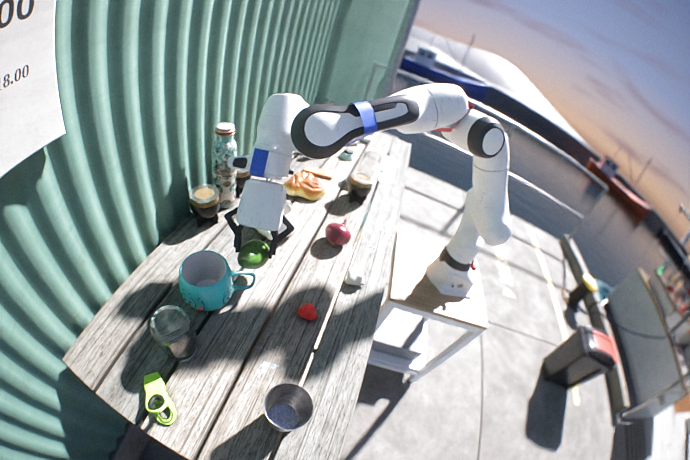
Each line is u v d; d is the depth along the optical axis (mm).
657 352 1433
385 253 850
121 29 283
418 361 1305
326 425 459
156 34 360
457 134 597
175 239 685
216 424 408
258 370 509
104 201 445
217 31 523
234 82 705
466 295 995
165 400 369
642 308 1908
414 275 1019
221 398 447
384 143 1526
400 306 933
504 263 2373
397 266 1031
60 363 379
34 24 113
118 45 301
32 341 296
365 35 1883
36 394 283
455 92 519
